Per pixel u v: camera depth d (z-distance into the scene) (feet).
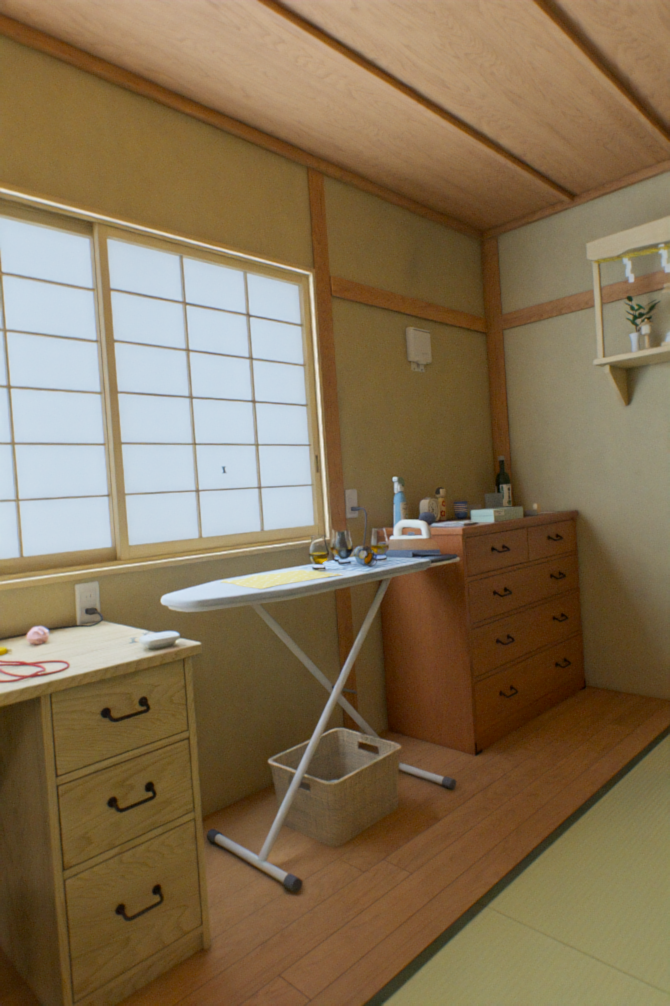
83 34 5.893
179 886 4.712
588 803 6.650
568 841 5.981
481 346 11.163
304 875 5.716
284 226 7.982
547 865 5.630
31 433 5.981
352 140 7.966
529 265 10.654
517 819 6.427
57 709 4.130
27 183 5.787
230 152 7.423
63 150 6.031
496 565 8.491
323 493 8.337
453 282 10.609
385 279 9.354
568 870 5.539
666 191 9.107
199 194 7.100
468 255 10.961
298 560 7.968
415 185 9.261
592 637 10.271
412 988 4.346
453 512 10.394
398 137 7.966
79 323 6.341
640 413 9.541
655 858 5.630
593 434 10.062
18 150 5.740
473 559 8.104
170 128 6.864
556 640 9.655
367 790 6.437
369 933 4.913
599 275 9.033
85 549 6.274
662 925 4.793
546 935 4.779
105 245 6.349
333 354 8.488
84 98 6.193
